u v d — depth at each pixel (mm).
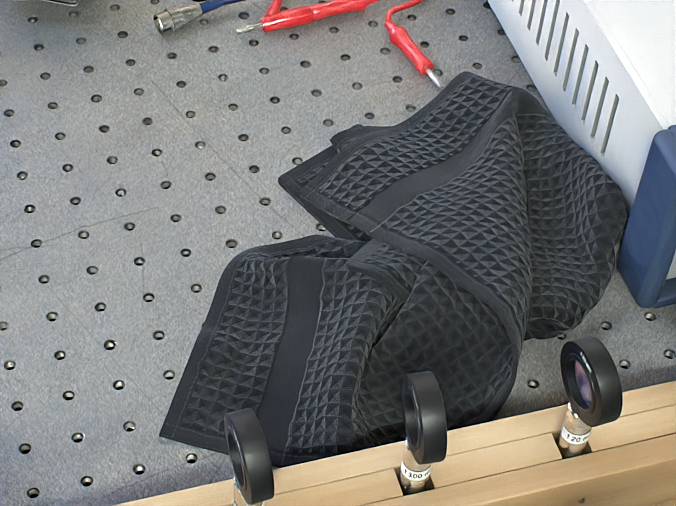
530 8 864
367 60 901
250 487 595
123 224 810
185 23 907
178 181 832
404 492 665
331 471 665
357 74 893
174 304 777
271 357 751
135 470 717
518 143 826
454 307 750
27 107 862
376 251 771
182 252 802
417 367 744
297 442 721
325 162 842
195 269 793
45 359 751
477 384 747
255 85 883
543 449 677
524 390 753
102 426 728
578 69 817
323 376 731
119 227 809
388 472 666
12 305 772
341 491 658
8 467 711
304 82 886
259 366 749
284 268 769
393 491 660
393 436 729
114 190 825
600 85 794
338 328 743
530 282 759
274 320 767
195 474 713
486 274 750
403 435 730
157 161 841
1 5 916
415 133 853
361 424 721
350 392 715
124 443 722
